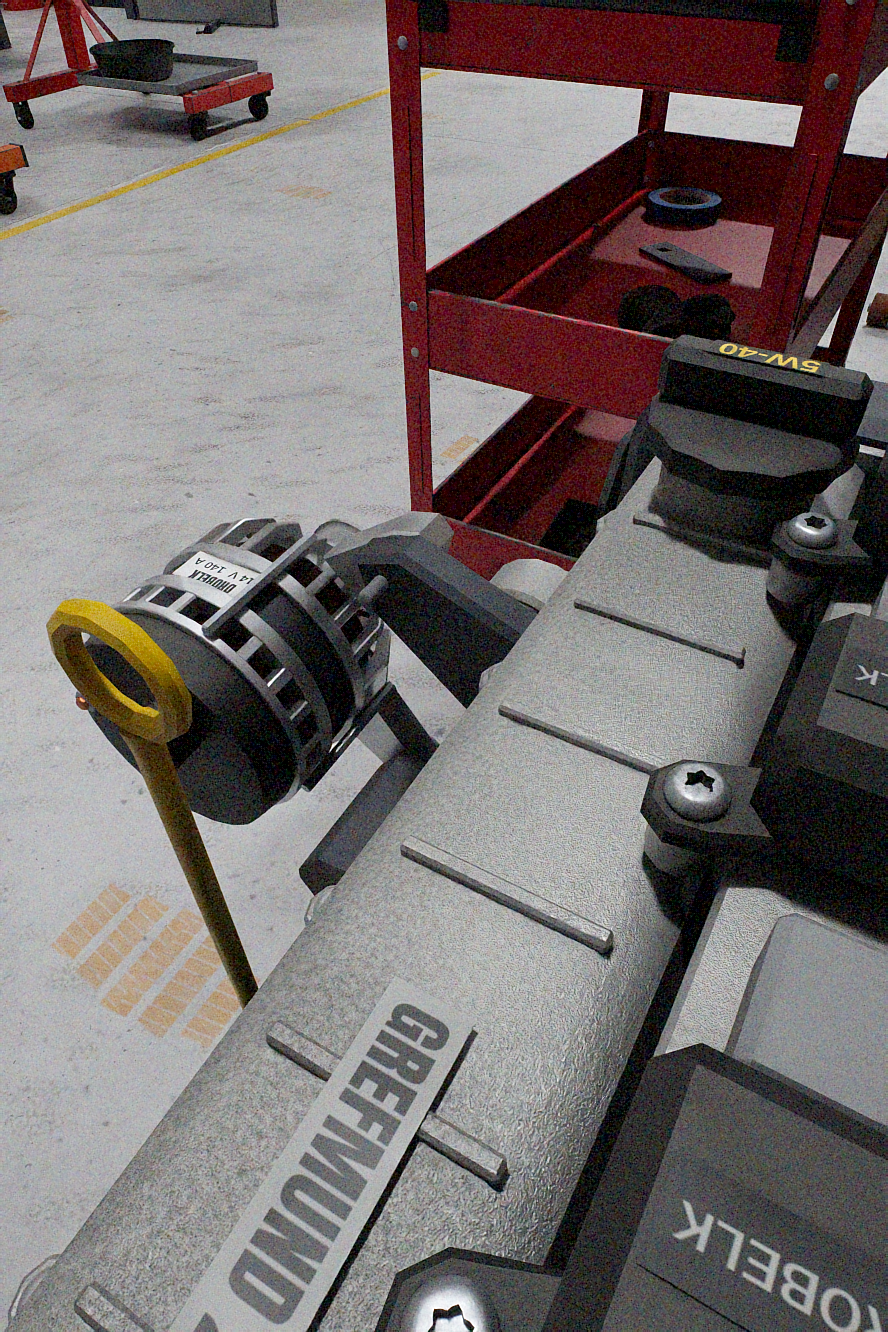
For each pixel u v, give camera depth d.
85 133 3.550
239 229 2.651
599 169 1.274
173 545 1.486
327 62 4.544
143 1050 0.873
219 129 3.552
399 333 2.088
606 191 1.327
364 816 0.486
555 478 1.334
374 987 0.149
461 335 0.929
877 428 0.276
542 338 0.883
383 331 2.098
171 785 0.211
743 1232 0.087
